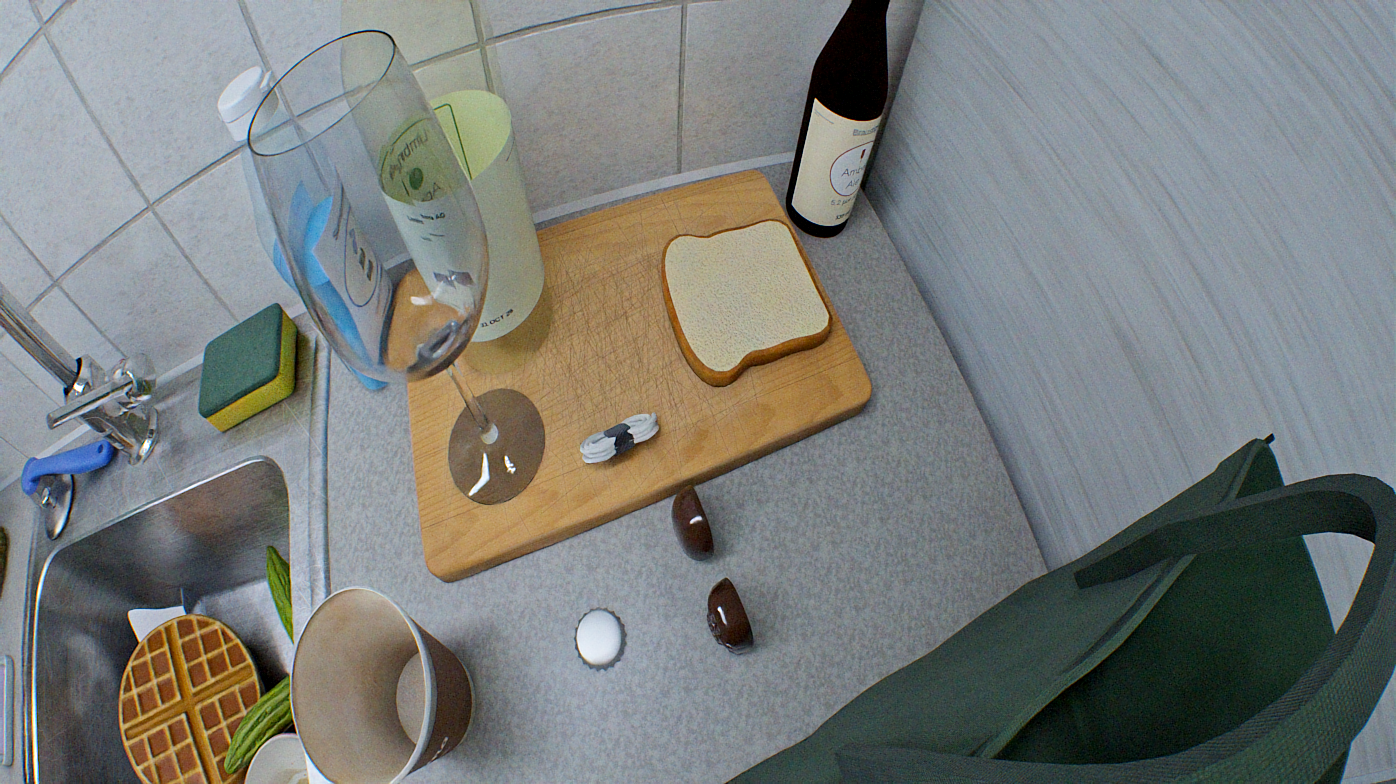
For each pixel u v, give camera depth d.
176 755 0.254
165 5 0.150
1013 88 0.299
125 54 0.148
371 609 0.218
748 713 0.283
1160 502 0.250
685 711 0.281
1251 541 0.088
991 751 0.096
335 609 0.202
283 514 0.370
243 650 0.359
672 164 0.440
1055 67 0.259
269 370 0.306
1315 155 0.116
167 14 0.154
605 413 0.333
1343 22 0.080
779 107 0.431
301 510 0.299
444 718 0.208
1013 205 0.332
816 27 0.376
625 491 0.313
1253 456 0.137
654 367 0.350
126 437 0.265
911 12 0.396
